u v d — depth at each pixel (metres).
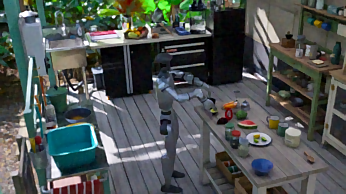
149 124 4.799
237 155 2.714
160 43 5.372
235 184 3.099
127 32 5.346
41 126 2.430
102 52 5.123
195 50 5.547
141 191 3.606
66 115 3.111
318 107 4.689
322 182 3.708
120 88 5.418
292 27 5.220
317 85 4.113
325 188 3.625
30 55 3.234
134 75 5.412
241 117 3.183
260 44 6.167
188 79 3.297
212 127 3.086
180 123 4.816
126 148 4.294
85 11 7.395
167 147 3.377
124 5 5.164
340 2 4.262
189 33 5.392
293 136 2.763
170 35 5.375
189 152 4.213
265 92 5.667
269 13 5.757
